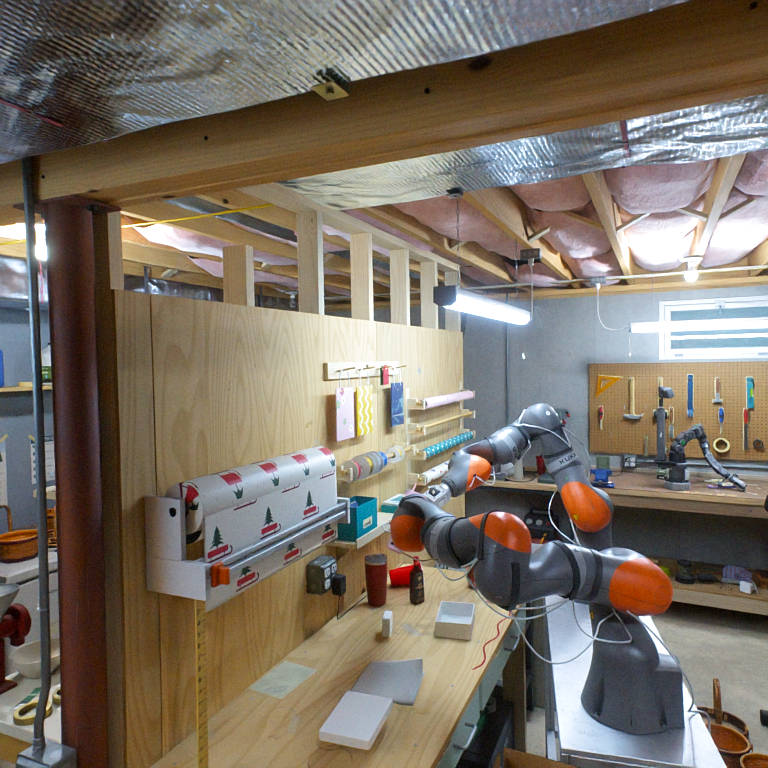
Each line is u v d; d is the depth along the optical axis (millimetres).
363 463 2186
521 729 2461
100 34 619
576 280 4311
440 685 1702
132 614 1347
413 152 962
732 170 1865
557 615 2283
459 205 2279
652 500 4138
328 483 1846
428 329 3067
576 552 1561
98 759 1285
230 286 1755
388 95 885
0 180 1264
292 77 712
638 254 3941
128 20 593
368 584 2244
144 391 1374
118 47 645
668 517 4670
